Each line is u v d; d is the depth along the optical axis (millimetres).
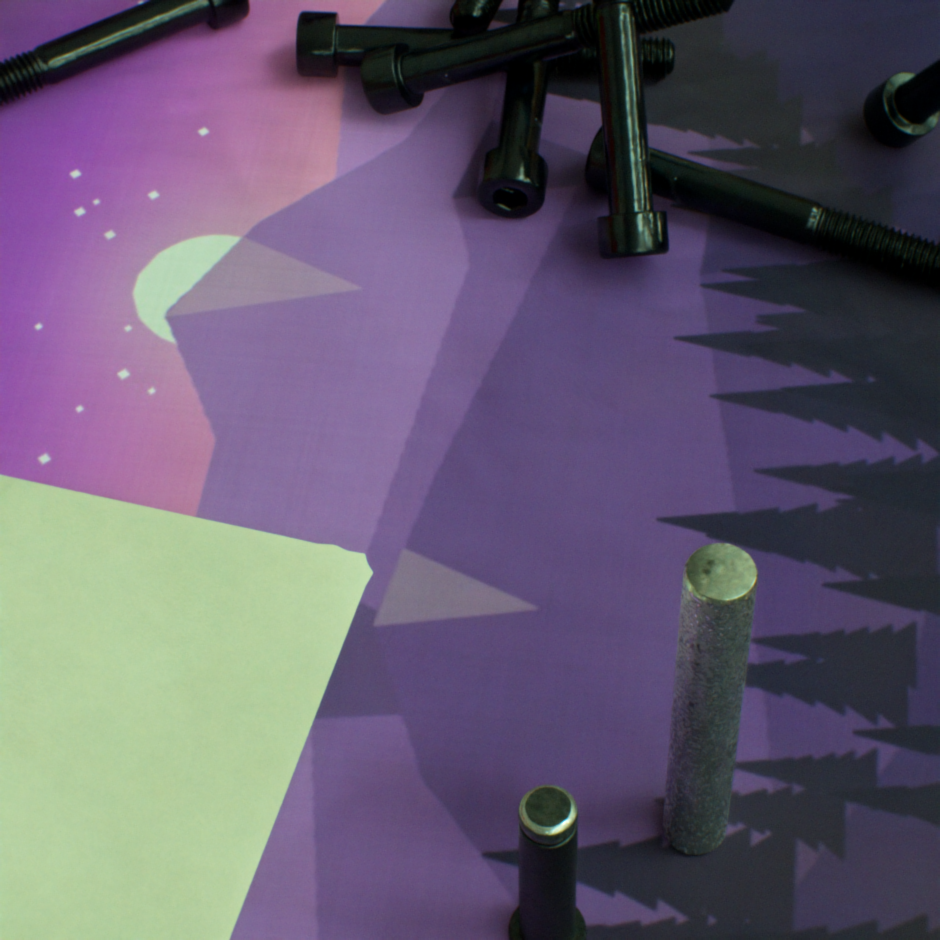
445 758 340
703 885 325
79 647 354
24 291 406
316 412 385
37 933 322
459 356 393
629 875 326
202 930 321
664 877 326
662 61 432
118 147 430
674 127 428
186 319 400
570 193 418
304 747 342
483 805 335
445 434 381
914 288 399
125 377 392
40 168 427
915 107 410
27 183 424
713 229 411
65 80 443
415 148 427
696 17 401
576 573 362
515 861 328
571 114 432
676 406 384
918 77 408
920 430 378
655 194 411
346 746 342
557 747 341
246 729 342
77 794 337
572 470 375
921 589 357
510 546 365
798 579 359
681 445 378
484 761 340
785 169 420
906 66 438
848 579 359
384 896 325
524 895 307
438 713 345
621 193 396
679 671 296
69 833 332
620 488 372
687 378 388
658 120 430
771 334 393
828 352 390
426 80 422
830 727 341
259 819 332
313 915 324
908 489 370
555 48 410
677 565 362
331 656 351
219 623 355
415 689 348
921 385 385
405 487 374
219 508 373
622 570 362
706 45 443
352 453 379
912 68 437
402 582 362
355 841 331
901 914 321
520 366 391
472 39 417
